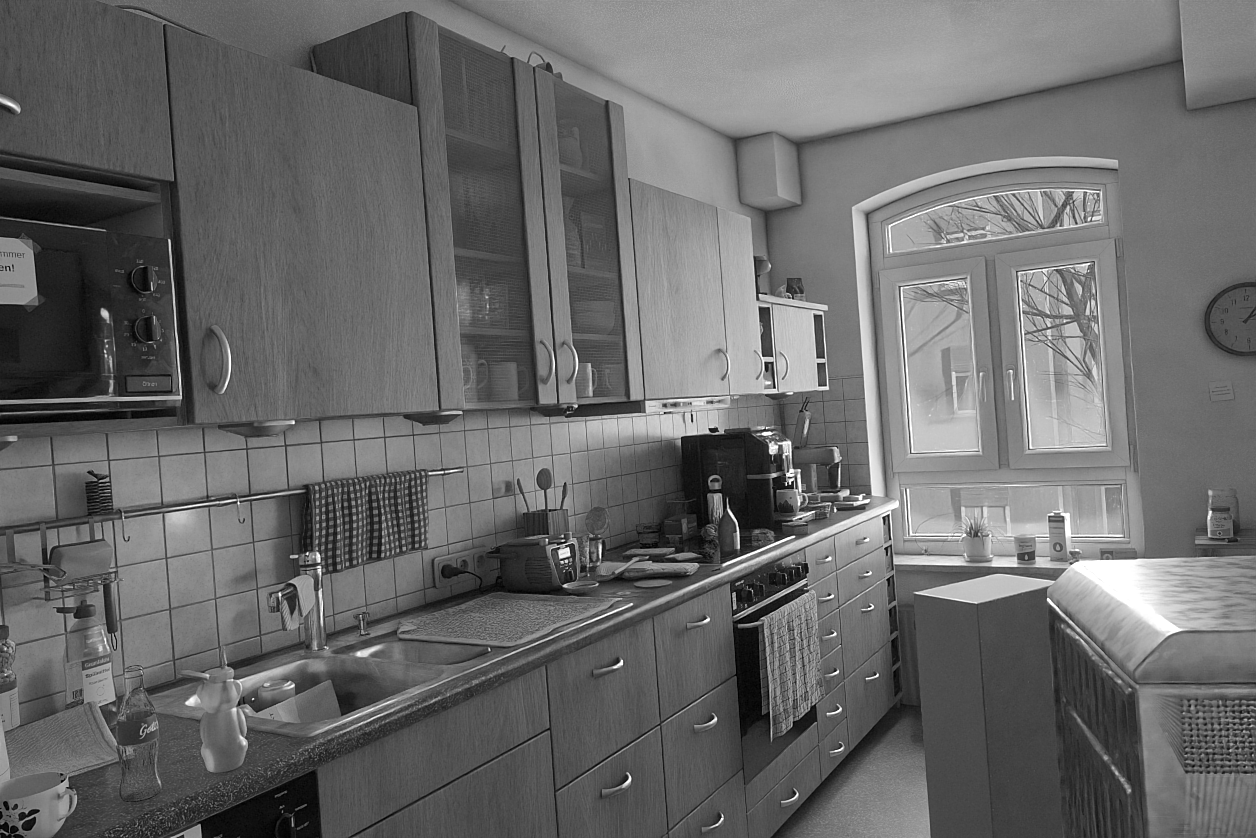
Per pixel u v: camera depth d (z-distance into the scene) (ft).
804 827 10.363
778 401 15.181
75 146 4.747
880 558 13.053
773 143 14.077
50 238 4.488
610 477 10.825
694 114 12.978
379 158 6.521
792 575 10.100
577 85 10.752
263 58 5.748
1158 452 12.512
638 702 7.479
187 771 4.490
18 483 5.454
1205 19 9.022
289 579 7.005
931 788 9.563
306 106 6.007
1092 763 6.743
